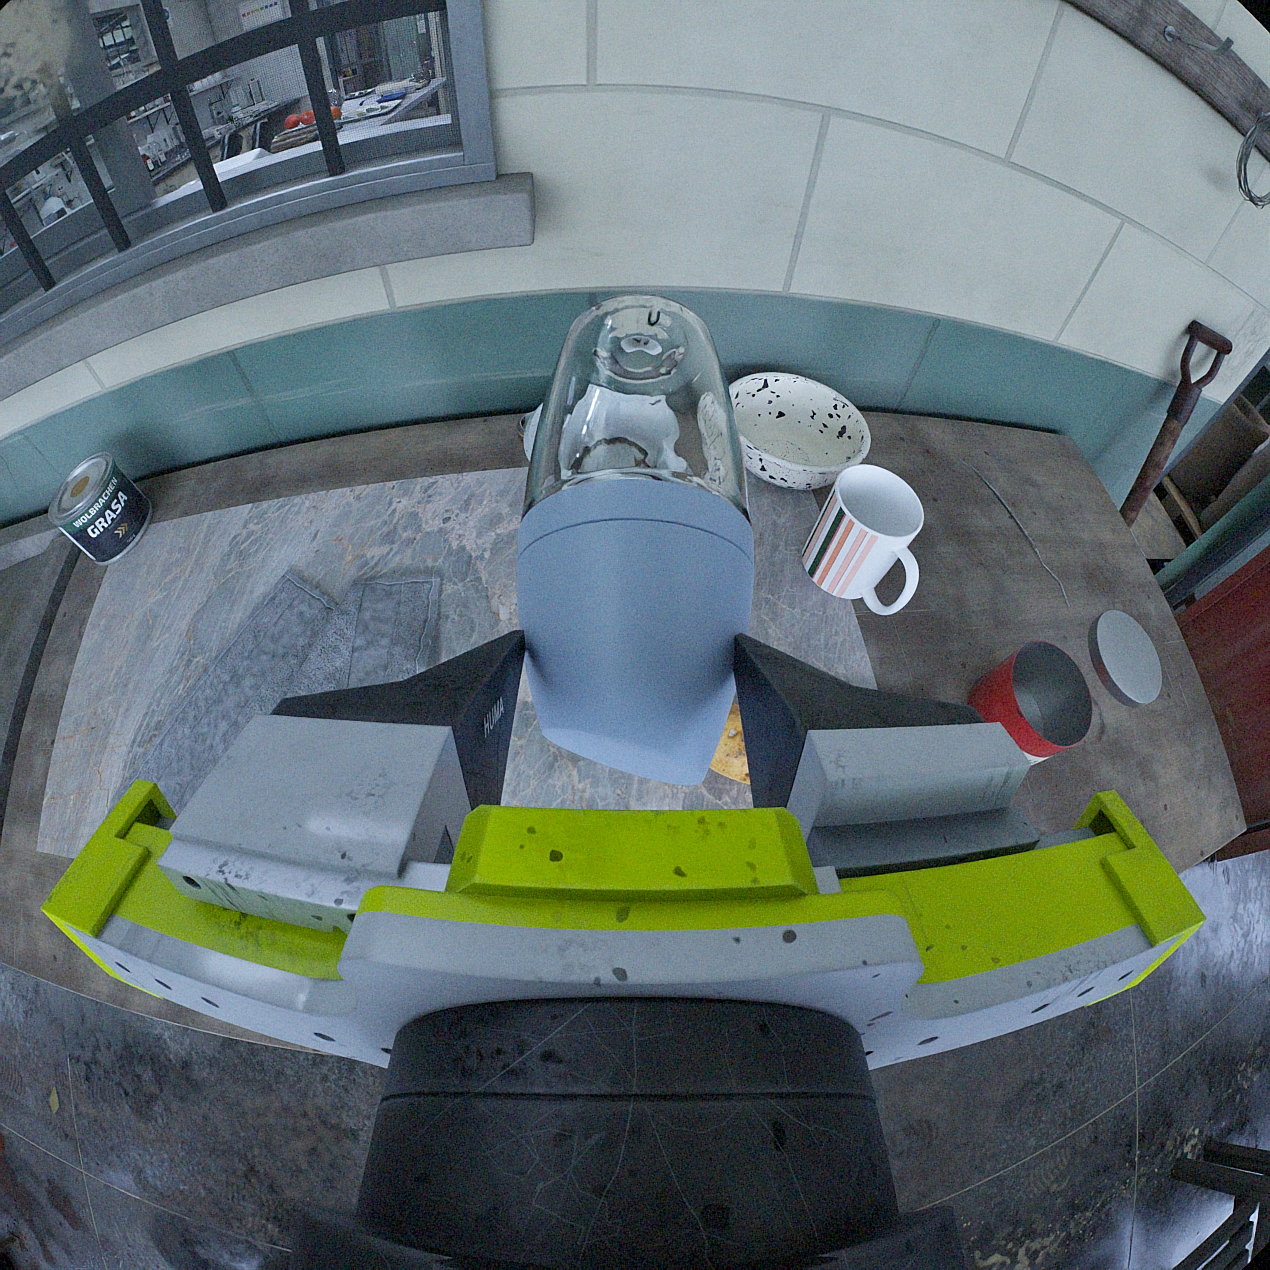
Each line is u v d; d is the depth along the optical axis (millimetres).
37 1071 683
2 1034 698
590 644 126
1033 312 473
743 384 532
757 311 501
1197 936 975
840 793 72
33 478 488
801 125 319
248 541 491
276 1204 685
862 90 283
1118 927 53
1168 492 1711
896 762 73
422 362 517
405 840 61
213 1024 284
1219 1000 855
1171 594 1336
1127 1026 886
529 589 140
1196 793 382
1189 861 349
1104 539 539
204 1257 543
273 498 519
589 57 266
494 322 488
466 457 544
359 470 536
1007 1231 647
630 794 392
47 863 318
